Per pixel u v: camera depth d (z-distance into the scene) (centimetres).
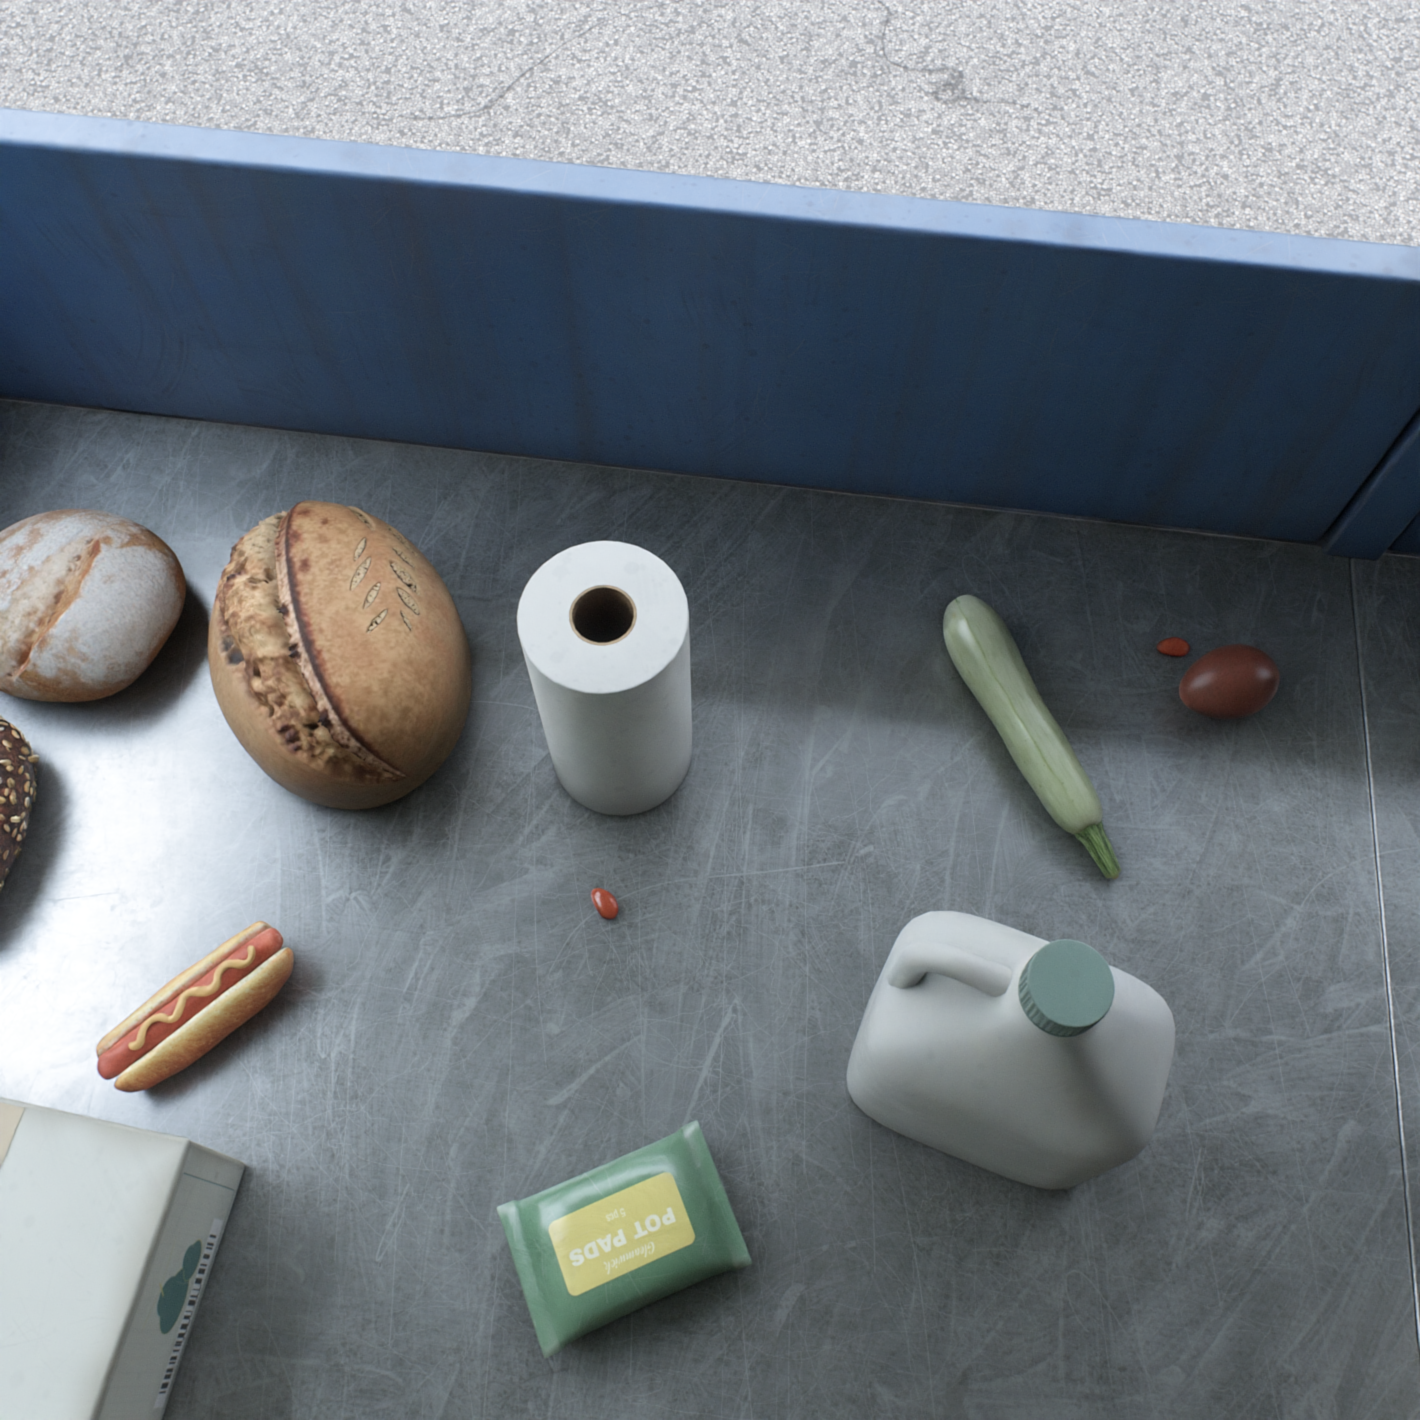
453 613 106.4
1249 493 113.3
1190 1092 98.7
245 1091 99.0
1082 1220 95.0
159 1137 85.4
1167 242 92.0
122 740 111.2
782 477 120.3
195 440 124.2
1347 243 91.9
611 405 114.3
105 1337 80.5
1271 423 105.0
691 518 120.3
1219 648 109.4
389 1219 95.2
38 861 106.7
